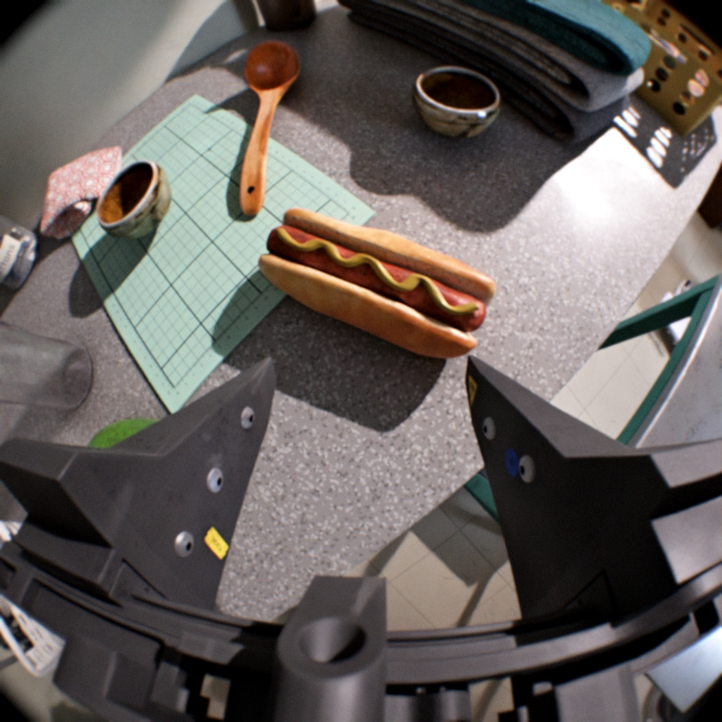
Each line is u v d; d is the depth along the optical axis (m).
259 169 0.248
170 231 0.266
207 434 0.074
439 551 1.056
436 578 1.043
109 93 0.272
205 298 0.253
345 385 0.238
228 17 0.283
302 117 0.276
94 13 0.154
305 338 0.245
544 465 0.062
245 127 0.277
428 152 0.259
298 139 0.272
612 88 0.172
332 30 0.300
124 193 0.245
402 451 0.229
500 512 0.083
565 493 0.054
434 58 0.278
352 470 0.230
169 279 0.259
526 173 0.249
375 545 0.222
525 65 0.207
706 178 0.234
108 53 0.220
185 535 0.063
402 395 0.234
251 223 0.259
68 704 0.512
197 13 0.250
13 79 0.142
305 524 0.228
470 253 0.243
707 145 0.239
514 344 0.232
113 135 0.308
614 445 0.056
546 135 0.254
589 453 0.055
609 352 1.089
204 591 0.069
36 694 0.425
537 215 0.243
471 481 0.459
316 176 0.260
